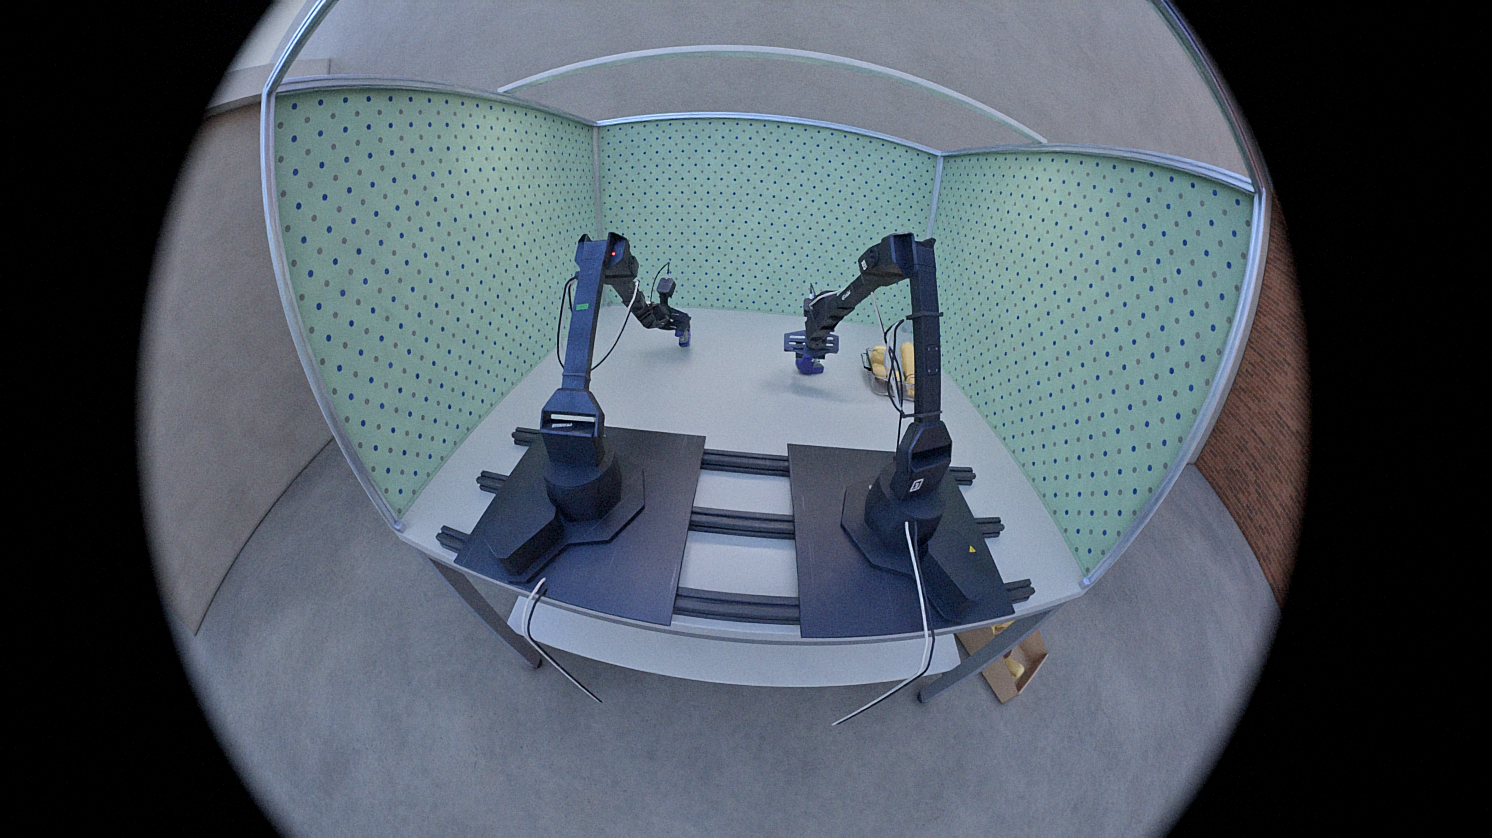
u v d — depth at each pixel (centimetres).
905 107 98.5
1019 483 63.1
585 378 47.5
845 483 59.5
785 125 102.9
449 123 42.7
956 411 88.4
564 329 115.7
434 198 46.7
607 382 92.5
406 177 37.6
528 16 79.1
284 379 109.2
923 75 88.0
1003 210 69.5
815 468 62.6
